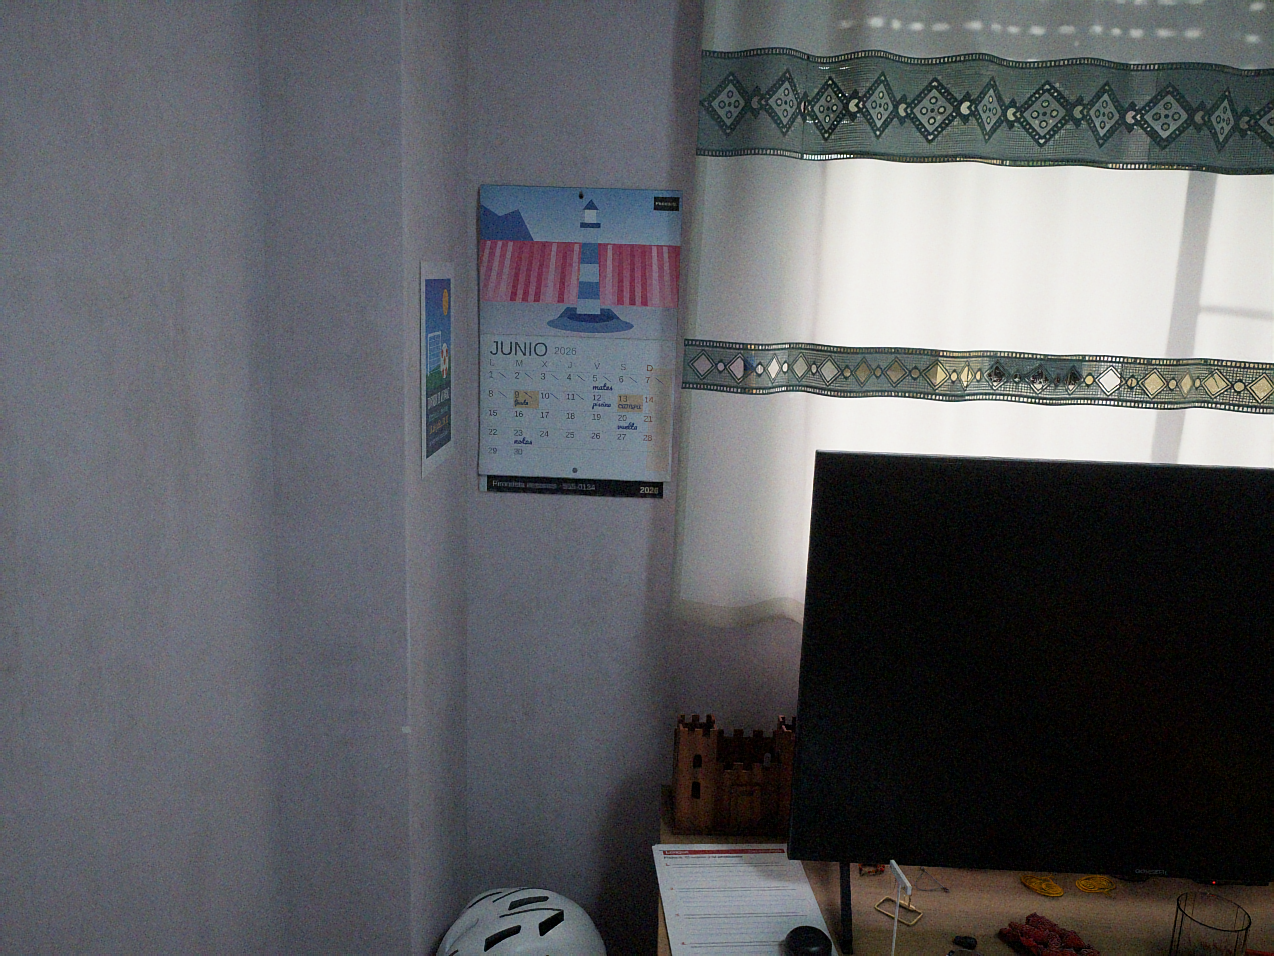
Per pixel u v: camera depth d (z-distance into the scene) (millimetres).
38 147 784
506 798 1781
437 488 1456
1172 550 1292
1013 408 1545
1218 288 1514
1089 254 1487
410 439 1291
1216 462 1552
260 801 1288
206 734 1125
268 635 1295
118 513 924
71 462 847
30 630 800
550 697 1740
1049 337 1497
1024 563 1303
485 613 1715
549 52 1534
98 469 888
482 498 1676
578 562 1691
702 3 1512
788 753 1552
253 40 1173
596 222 1571
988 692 1339
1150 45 1435
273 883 1343
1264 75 1443
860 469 1287
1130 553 1295
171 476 1022
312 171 1213
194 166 1042
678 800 1562
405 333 1248
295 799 1378
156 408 986
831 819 1384
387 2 1172
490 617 1716
